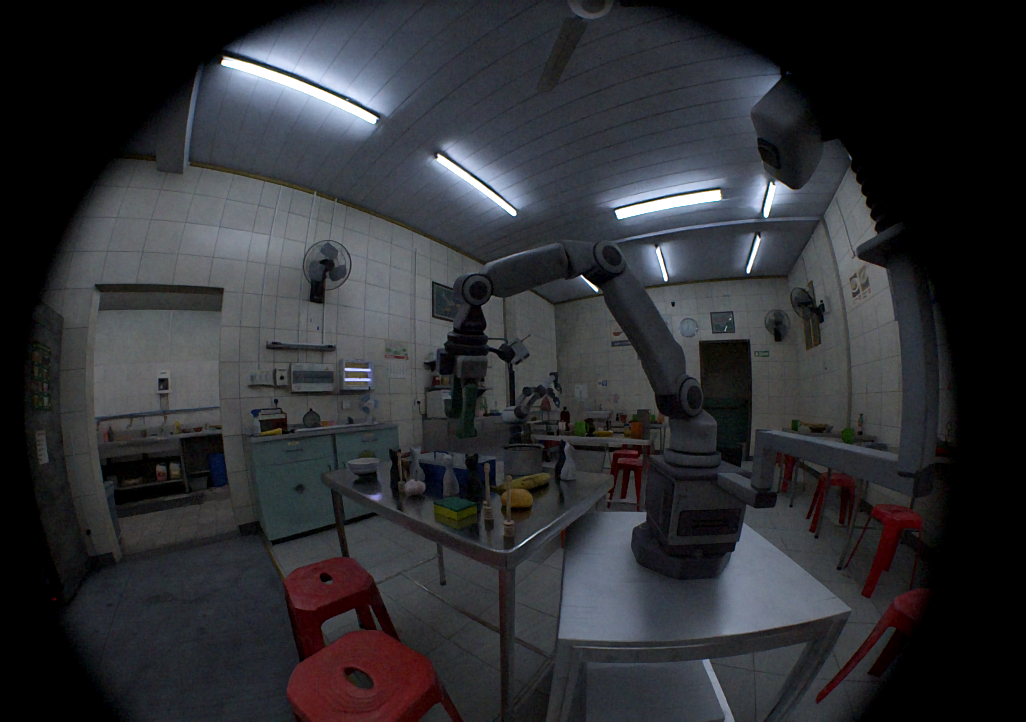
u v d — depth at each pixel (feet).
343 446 7.240
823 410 7.783
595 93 3.679
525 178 7.177
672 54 2.099
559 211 8.934
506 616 1.578
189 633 2.507
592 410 18.912
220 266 5.068
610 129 4.749
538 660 3.024
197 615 2.931
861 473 0.404
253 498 6.424
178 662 1.940
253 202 5.249
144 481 7.975
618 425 10.726
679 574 1.473
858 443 3.406
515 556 1.446
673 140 4.578
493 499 2.278
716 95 2.693
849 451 0.454
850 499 3.761
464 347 1.336
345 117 4.086
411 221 9.363
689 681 1.653
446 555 5.959
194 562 4.389
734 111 2.902
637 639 1.077
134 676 1.353
